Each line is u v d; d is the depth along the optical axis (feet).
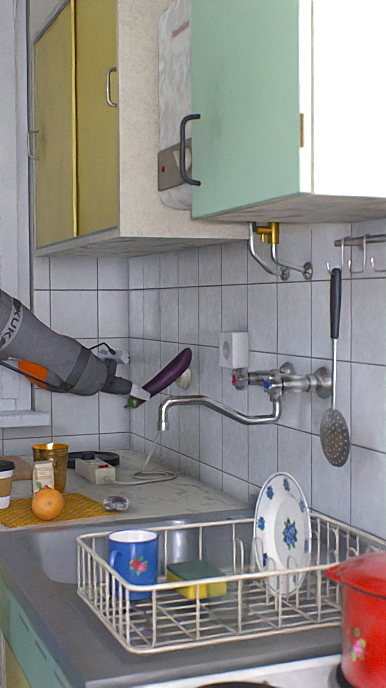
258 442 6.812
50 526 6.339
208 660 3.949
